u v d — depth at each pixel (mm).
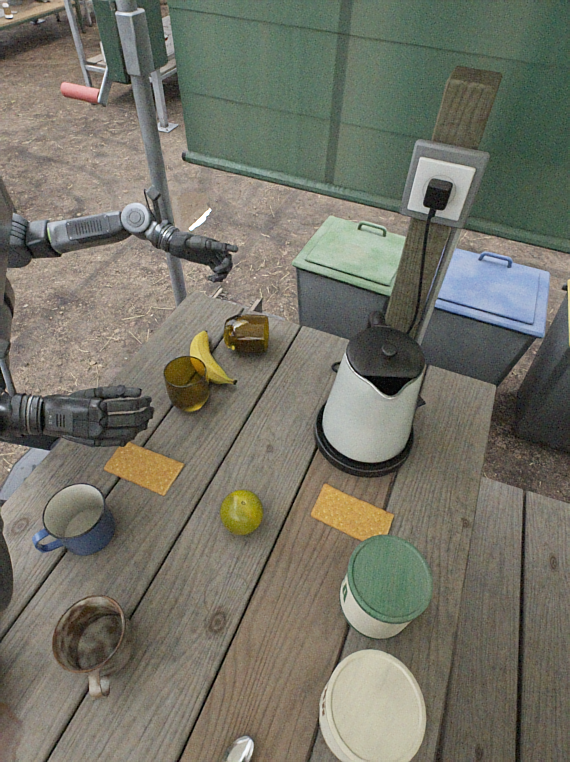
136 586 672
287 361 966
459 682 865
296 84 871
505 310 1413
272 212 2722
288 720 577
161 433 842
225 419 866
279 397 904
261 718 577
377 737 482
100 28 871
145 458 803
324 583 683
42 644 621
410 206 754
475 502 775
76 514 732
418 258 845
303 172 993
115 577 679
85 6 4901
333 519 743
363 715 493
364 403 688
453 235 816
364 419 709
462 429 870
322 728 562
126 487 771
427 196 708
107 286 2250
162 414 869
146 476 781
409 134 856
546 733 820
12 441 1225
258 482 785
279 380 932
